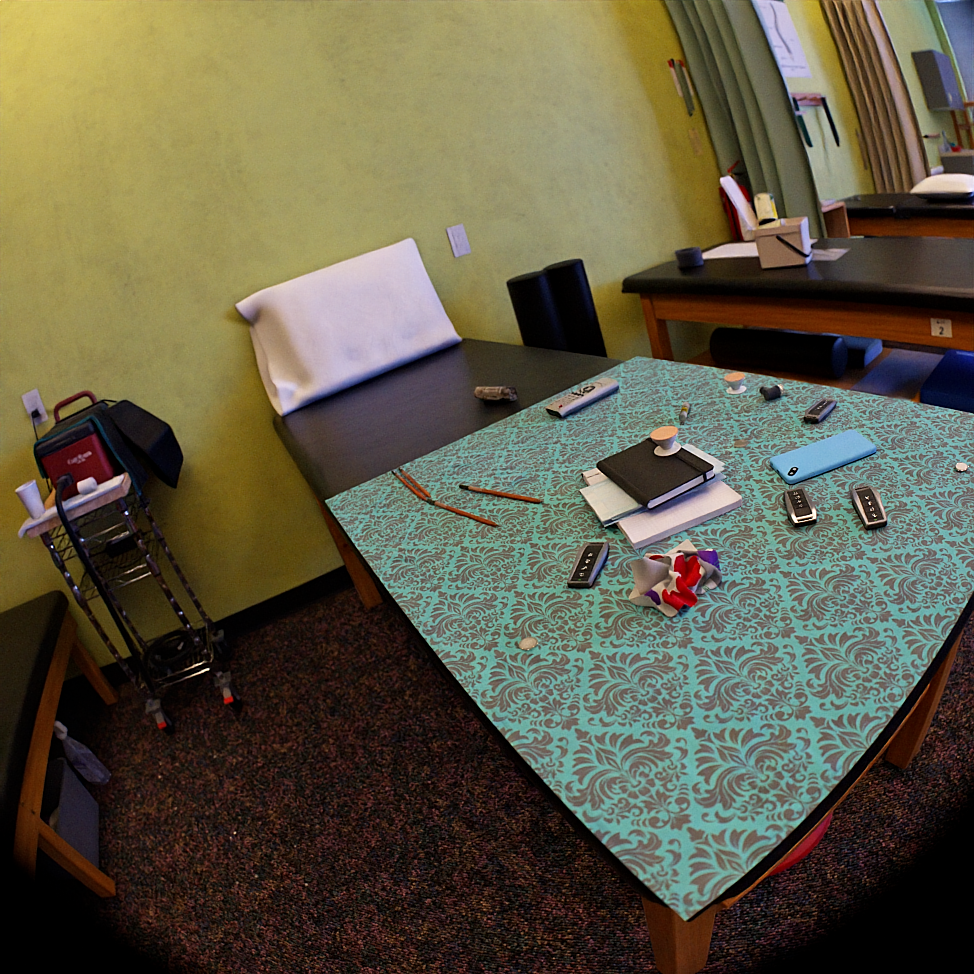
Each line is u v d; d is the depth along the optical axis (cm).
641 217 254.2
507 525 80.8
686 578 56.3
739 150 256.3
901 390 156.7
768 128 230.3
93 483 139.6
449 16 202.0
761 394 93.5
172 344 181.1
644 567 56.7
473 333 227.4
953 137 452.0
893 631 38.4
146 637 187.6
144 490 182.8
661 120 252.6
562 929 73.0
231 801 122.0
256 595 205.1
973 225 205.7
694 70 252.8
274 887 92.7
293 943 76.3
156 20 155.6
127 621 171.1
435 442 120.4
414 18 196.4
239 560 200.8
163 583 149.9
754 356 209.9
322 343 185.3
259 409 197.3
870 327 142.1
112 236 165.9
